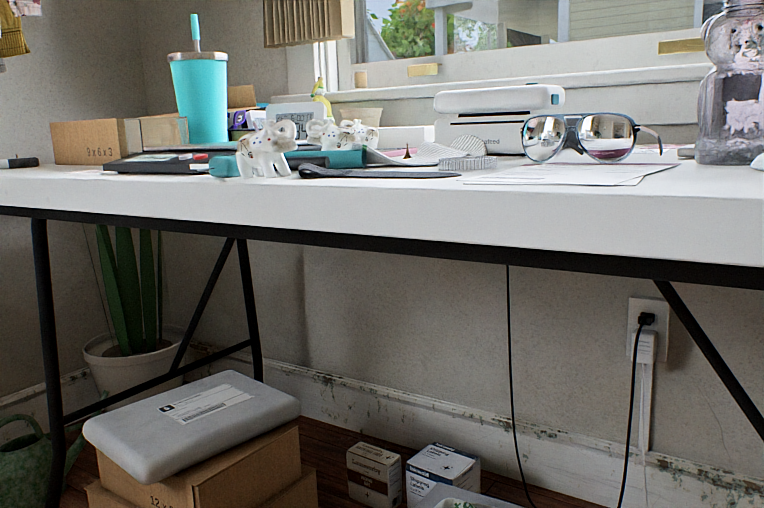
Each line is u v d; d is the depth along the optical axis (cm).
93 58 173.8
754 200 39.5
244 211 65.4
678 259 42.7
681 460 119.6
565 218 46.4
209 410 116.3
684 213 41.8
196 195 69.2
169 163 80.0
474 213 50.6
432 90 129.7
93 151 111.0
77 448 146.2
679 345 116.3
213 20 166.9
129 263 159.5
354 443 158.6
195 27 105.7
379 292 153.3
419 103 135.2
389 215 55.2
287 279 170.2
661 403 120.2
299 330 171.4
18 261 161.6
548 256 53.8
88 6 171.4
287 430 117.0
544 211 47.2
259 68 161.1
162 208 73.0
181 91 104.9
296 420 172.2
